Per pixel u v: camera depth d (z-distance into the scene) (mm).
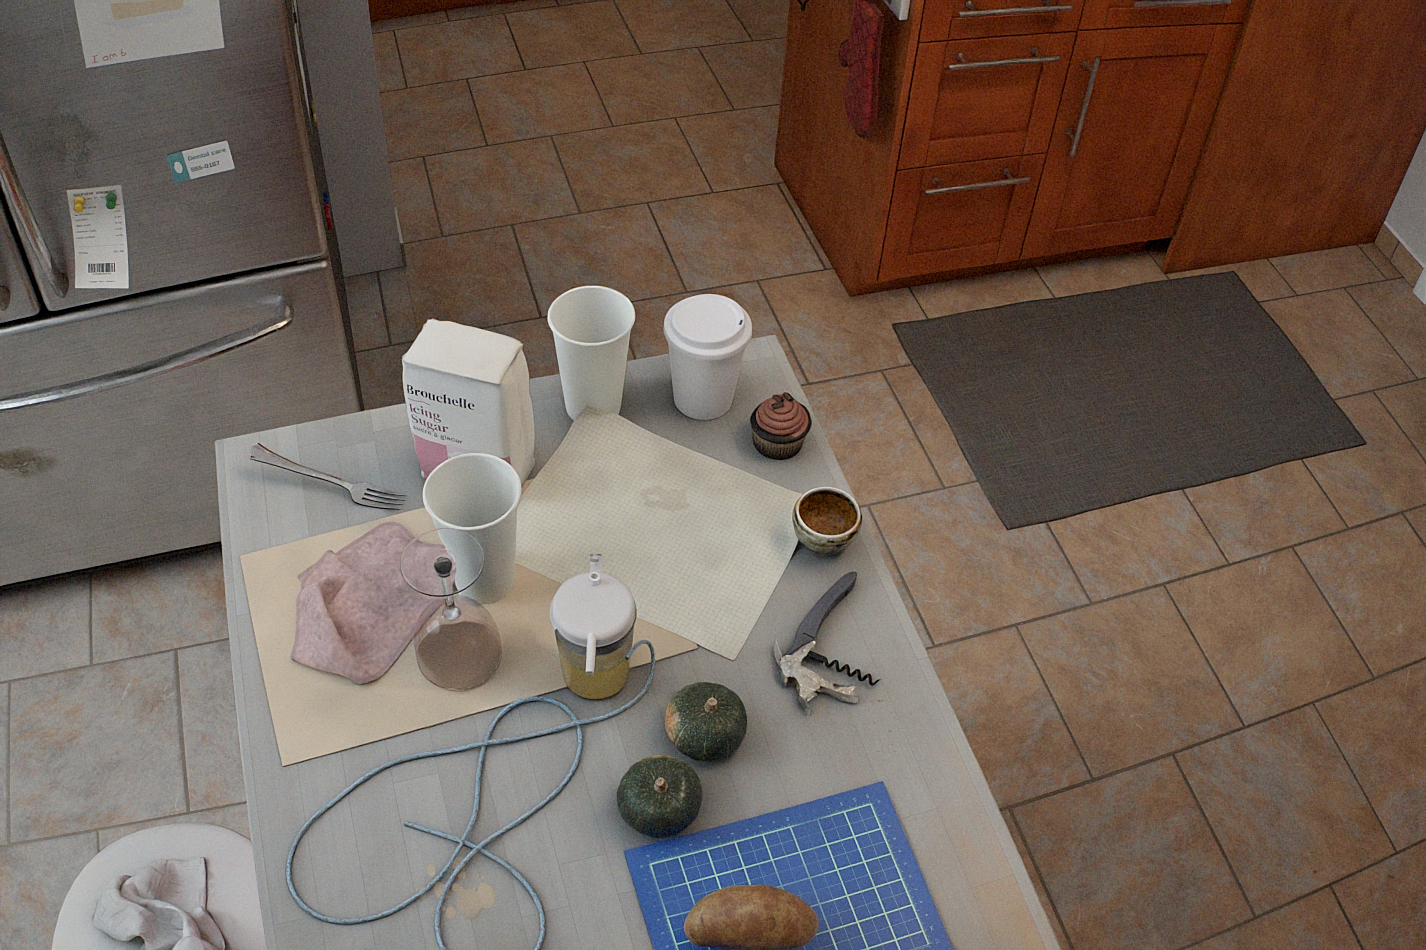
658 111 3400
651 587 1263
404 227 3055
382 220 2846
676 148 3290
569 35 3656
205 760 2119
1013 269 3011
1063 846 2061
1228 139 2735
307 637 1200
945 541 2480
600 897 1055
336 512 1315
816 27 2766
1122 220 2870
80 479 2083
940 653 2312
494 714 1168
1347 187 2978
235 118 1679
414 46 3608
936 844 1093
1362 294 3038
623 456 1373
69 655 2241
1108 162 2720
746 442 1393
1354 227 3109
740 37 3673
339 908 1037
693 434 1399
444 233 3043
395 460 1363
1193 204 2870
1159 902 1990
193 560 2395
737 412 1421
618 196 3150
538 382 1443
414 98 3425
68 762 2097
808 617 1230
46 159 1625
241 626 1219
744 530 1315
